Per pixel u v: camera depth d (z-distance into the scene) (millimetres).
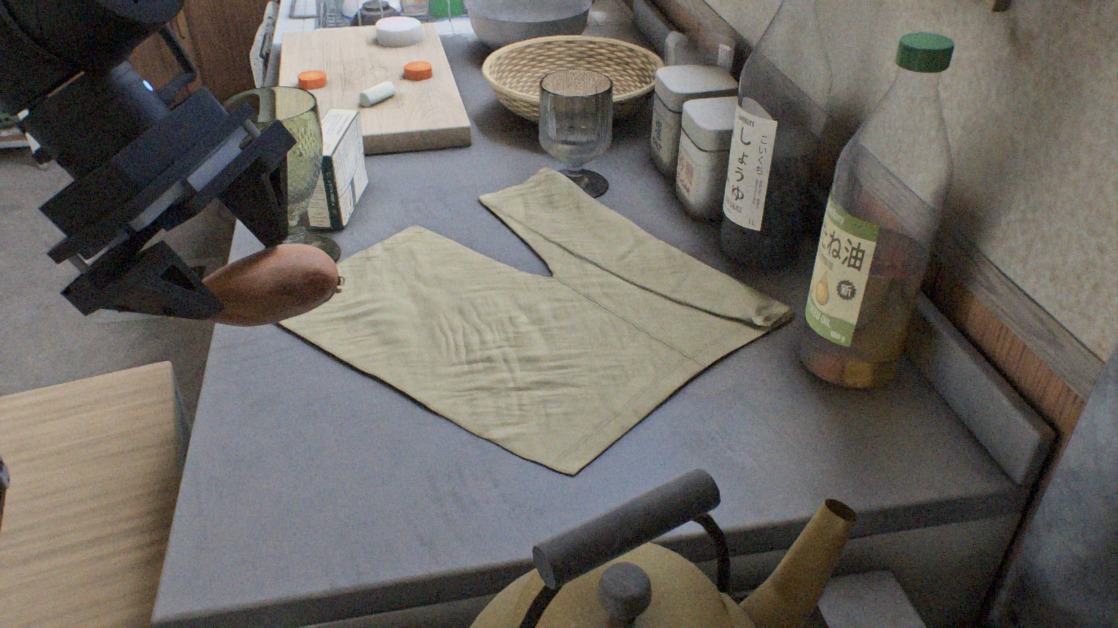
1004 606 681
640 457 651
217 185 439
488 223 932
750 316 783
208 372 731
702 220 933
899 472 640
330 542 588
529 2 1398
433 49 1286
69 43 379
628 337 763
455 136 1074
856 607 600
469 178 1016
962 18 658
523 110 1077
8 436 882
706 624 390
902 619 593
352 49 1284
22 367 1998
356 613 572
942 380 701
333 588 559
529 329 773
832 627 587
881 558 648
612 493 623
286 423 681
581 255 869
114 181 402
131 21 370
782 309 788
